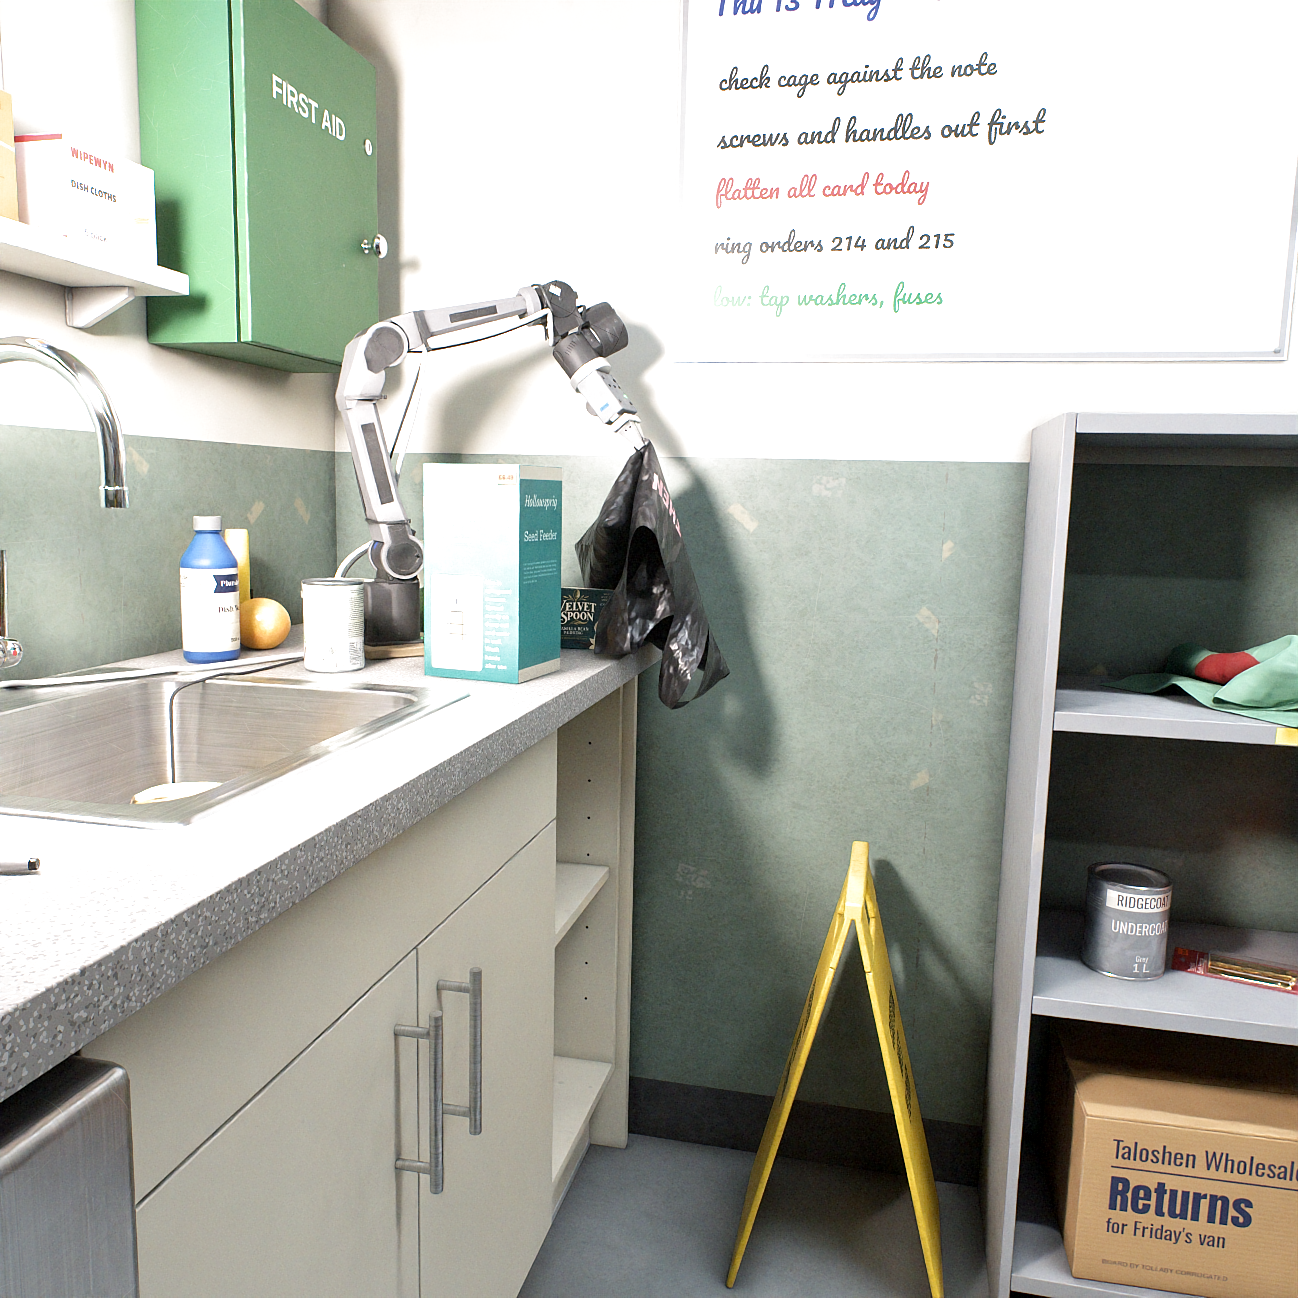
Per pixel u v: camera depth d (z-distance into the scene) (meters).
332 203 1.576
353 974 0.883
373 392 1.475
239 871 0.659
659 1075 1.940
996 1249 1.541
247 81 1.362
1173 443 1.512
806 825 1.820
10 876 0.642
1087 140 1.588
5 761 1.080
